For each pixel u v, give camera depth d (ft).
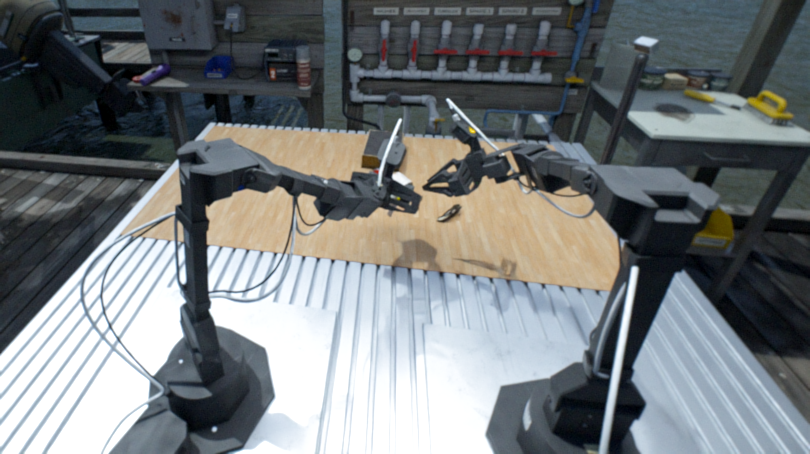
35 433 2.155
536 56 6.069
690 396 2.183
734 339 2.459
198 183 1.635
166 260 3.208
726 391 2.199
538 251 3.143
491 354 2.389
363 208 2.345
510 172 4.111
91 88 12.843
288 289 2.912
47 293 6.513
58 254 7.288
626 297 1.377
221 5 6.884
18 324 6.018
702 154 4.850
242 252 3.256
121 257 3.254
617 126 3.636
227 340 2.235
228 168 1.604
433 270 3.012
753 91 5.858
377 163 4.204
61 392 2.323
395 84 6.822
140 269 3.133
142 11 6.800
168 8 6.692
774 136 4.632
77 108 14.821
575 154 4.383
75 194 8.923
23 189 9.168
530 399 1.929
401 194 2.688
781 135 4.647
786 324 5.581
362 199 2.277
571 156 4.352
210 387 2.011
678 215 1.329
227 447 1.987
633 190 1.358
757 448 1.976
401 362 2.406
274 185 1.812
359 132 5.011
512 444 1.956
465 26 6.237
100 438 2.069
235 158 1.714
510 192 3.818
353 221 3.531
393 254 3.169
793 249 6.778
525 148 2.418
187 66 7.539
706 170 6.499
